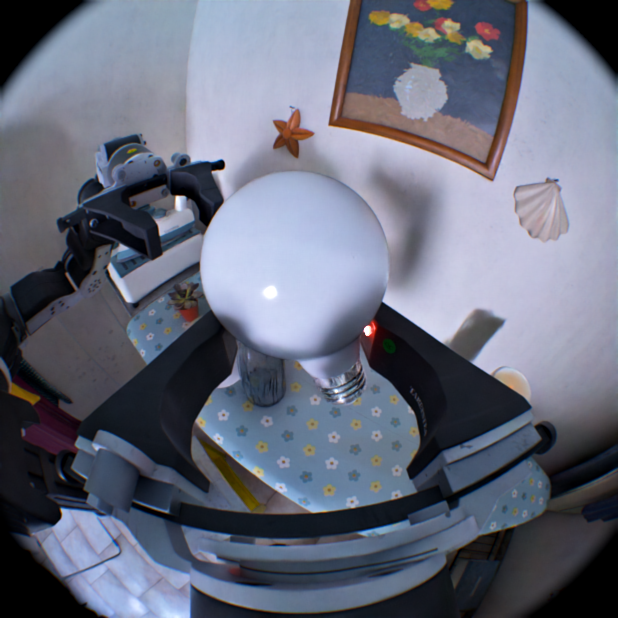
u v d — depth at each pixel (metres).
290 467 0.306
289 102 0.384
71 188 0.340
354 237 0.064
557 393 0.353
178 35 0.258
